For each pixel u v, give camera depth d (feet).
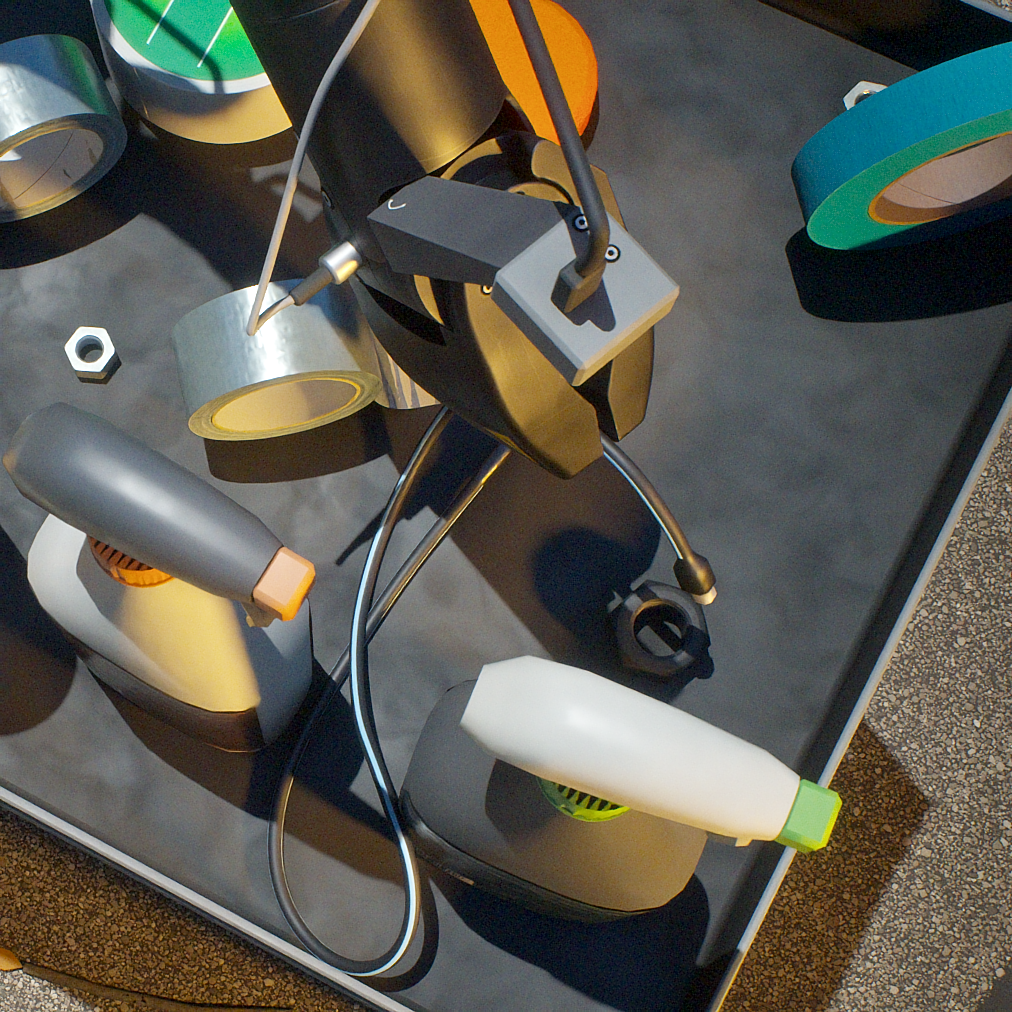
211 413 2.517
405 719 2.587
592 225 1.576
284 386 2.648
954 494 2.449
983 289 2.628
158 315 2.720
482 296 2.018
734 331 2.646
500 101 1.987
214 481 2.669
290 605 1.726
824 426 2.612
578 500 2.622
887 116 2.307
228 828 2.580
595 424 2.194
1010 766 5.093
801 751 2.534
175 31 2.624
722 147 2.696
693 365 2.642
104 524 1.757
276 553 1.736
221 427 2.585
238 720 2.256
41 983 5.200
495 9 2.673
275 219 2.731
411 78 1.903
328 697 2.583
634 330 1.711
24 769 2.617
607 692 1.682
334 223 2.121
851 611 2.564
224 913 2.397
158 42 2.623
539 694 1.693
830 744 2.414
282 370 2.421
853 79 2.698
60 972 5.181
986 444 2.425
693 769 1.656
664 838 2.030
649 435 2.630
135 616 2.048
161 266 2.733
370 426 2.665
